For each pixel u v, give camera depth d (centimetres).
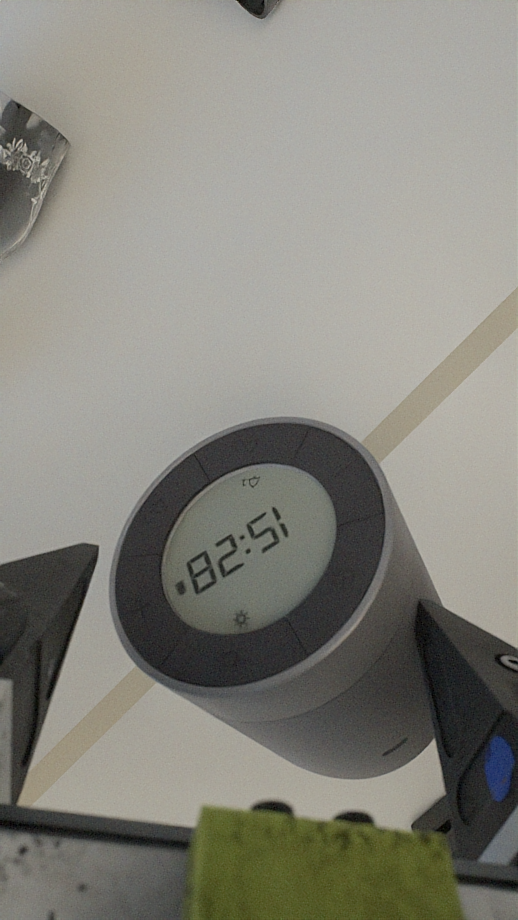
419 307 32.5
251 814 6.7
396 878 6.4
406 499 33.9
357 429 33.5
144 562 16.7
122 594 16.2
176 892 6.8
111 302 33.1
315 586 14.2
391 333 32.8
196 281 32.8
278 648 13.6
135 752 36.6
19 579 12.3
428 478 33.7
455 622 14.8
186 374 33.5
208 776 36.6
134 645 15.1
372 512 14.6
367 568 13.8
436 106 31.2
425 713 18.2
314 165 31.8
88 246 32.8
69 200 32.5
